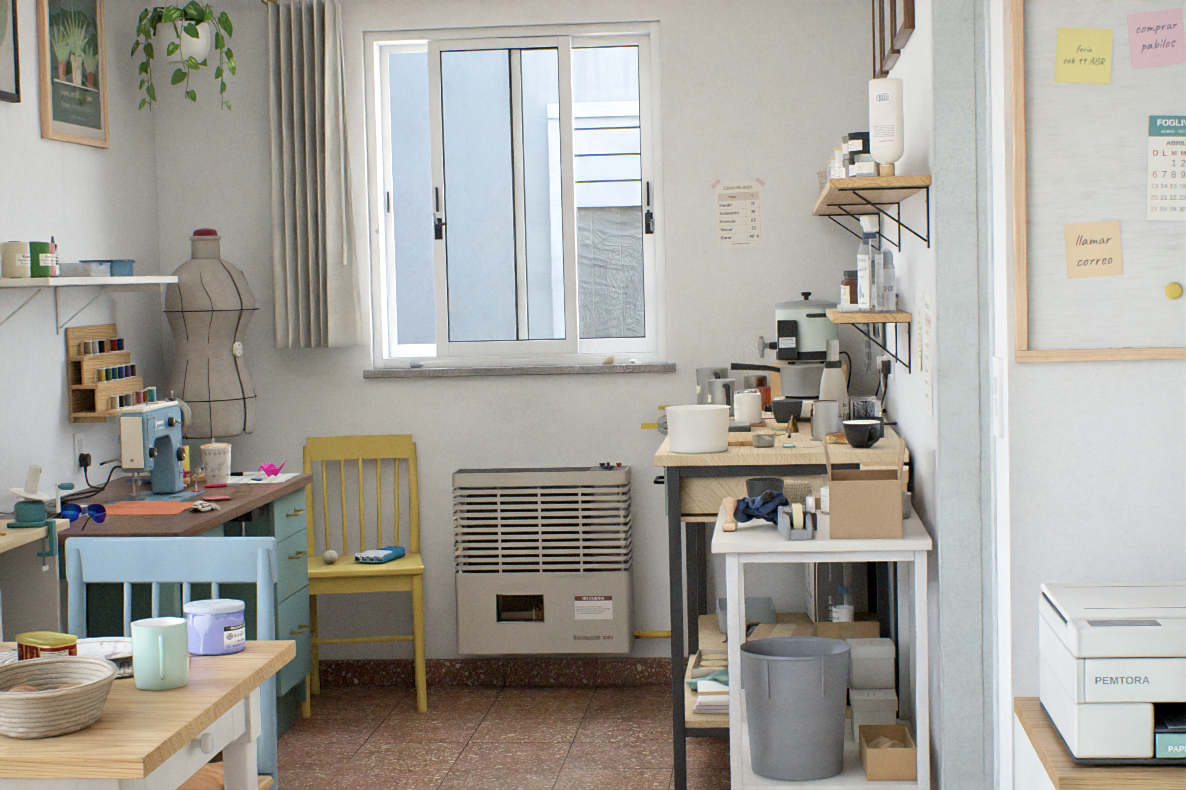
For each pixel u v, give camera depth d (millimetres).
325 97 6269
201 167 6513
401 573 6115
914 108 4567
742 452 4845
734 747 4174
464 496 6500
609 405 6443
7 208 5251
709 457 4820
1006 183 2786
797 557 4139
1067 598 2589
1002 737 2957
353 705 6283
